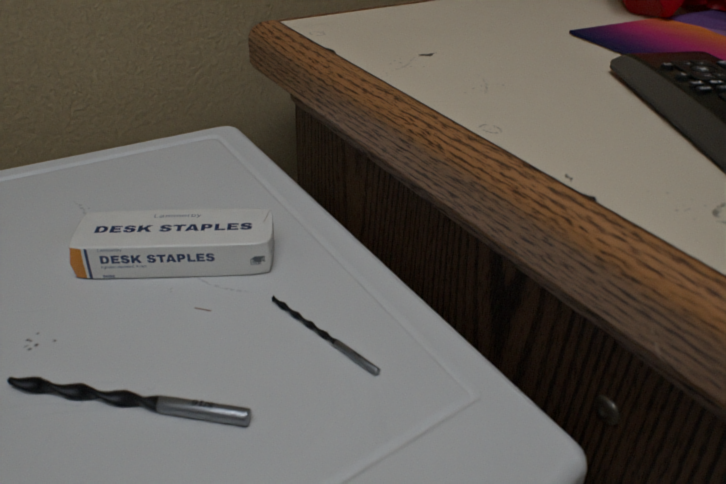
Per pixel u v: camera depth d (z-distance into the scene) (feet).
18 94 1.777
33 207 1.488
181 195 1.542
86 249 1.231
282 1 2.018
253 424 0.983
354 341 1.136
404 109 1.310
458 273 1.370
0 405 1.006
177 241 1.251
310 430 0.975
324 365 1.087
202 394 1.031
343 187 1.718
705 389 0.844
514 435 0.969
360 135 1.434
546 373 1.211
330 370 1.078
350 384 1.052
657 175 1.076
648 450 1.046
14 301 1.212
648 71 1.303
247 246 1.250
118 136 1.964
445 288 1.427
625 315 0.926
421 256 1.477
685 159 1.126
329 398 1.027
